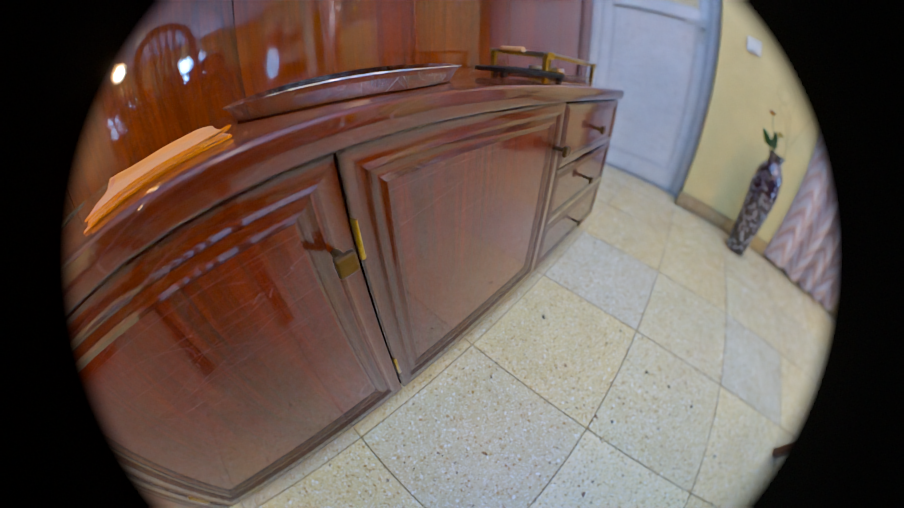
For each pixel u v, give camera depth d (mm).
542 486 386
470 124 295
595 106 550
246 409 240
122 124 207
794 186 601
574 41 1109
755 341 535
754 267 819
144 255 111
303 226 217
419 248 351
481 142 333
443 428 489
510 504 364
